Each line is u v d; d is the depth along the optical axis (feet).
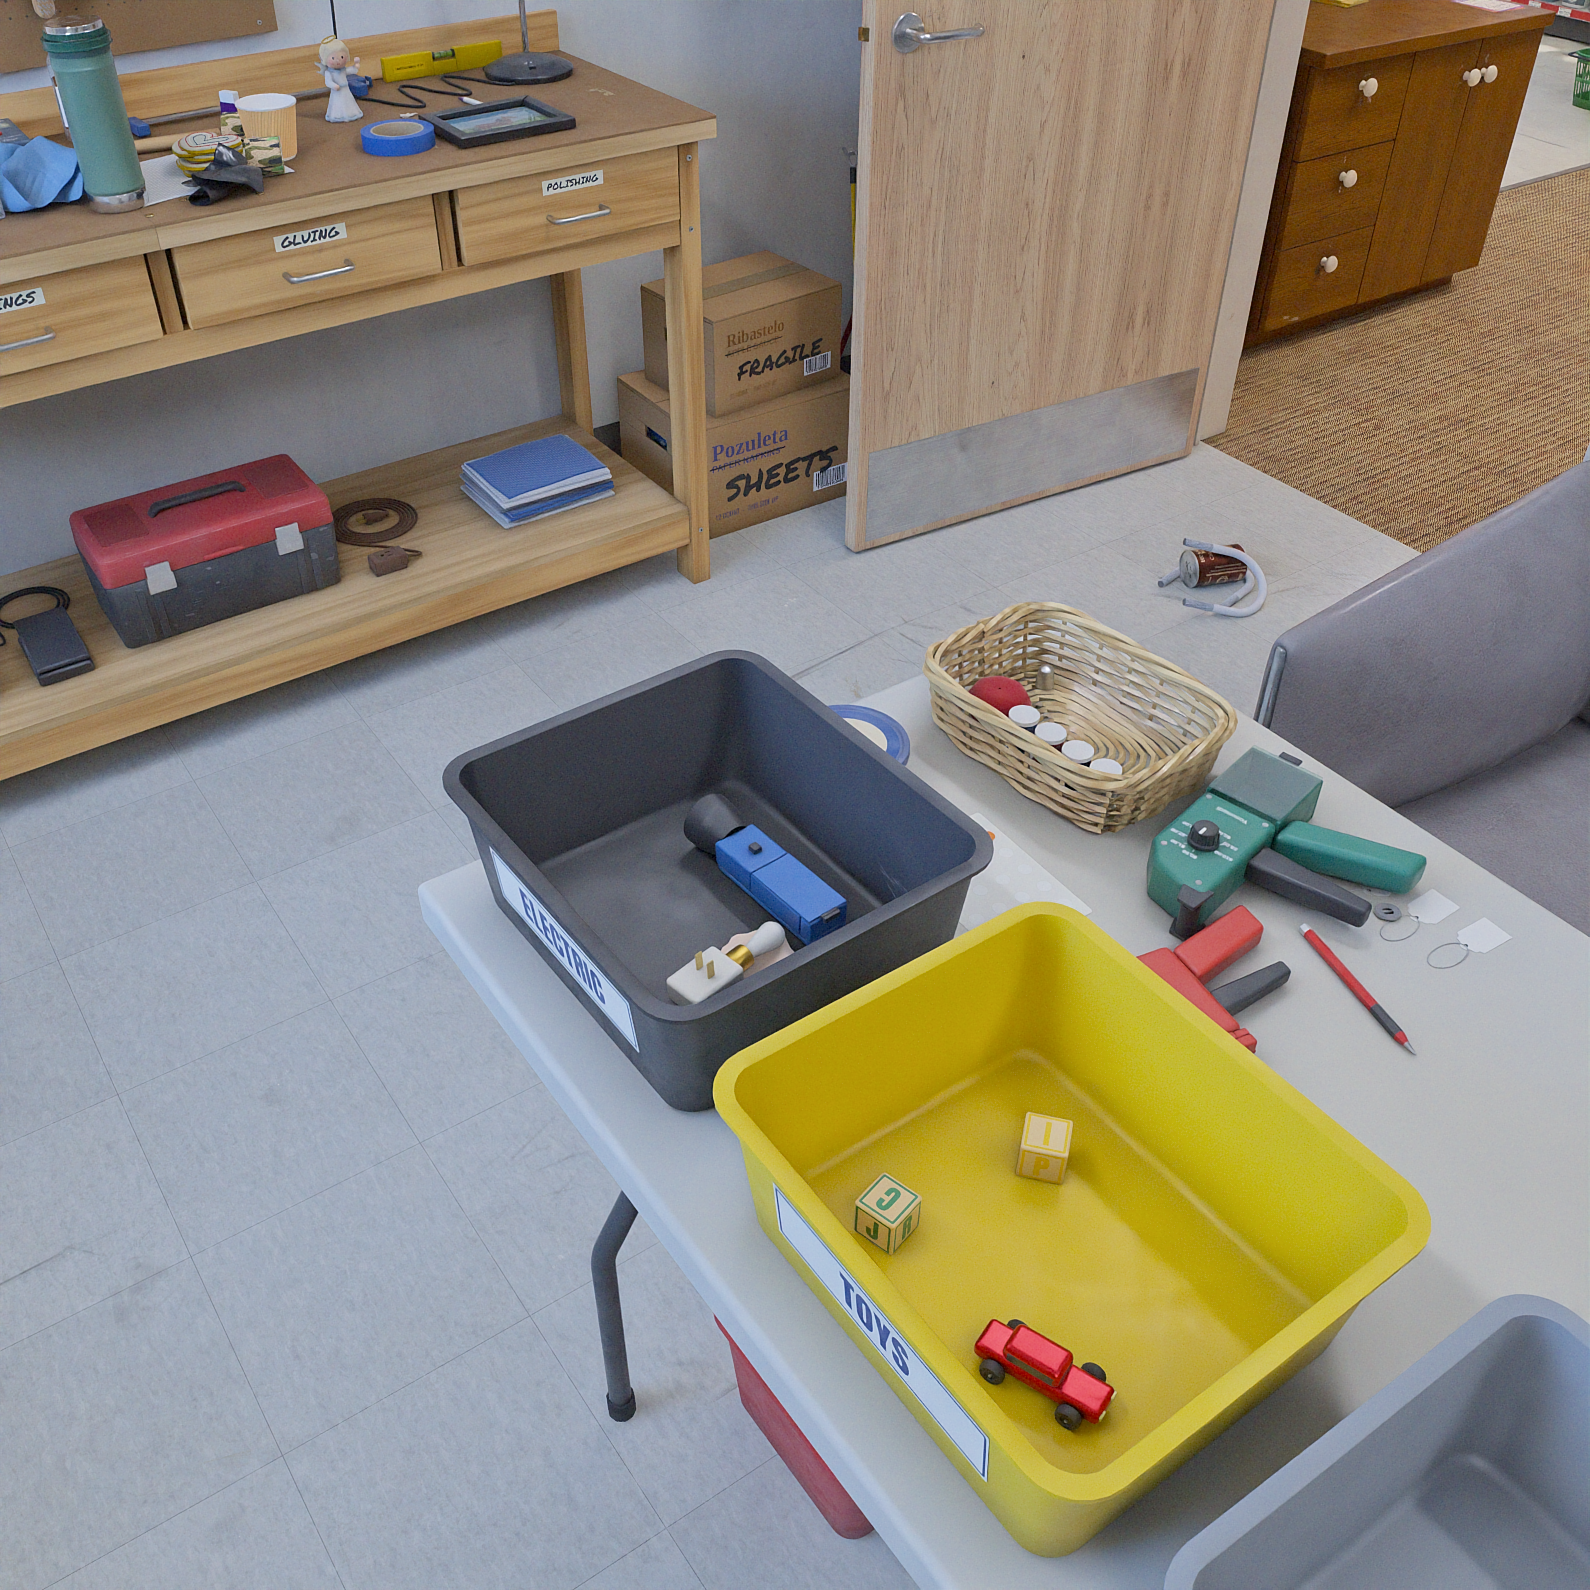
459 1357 5.626
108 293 6.797
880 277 9.022
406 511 9.489
